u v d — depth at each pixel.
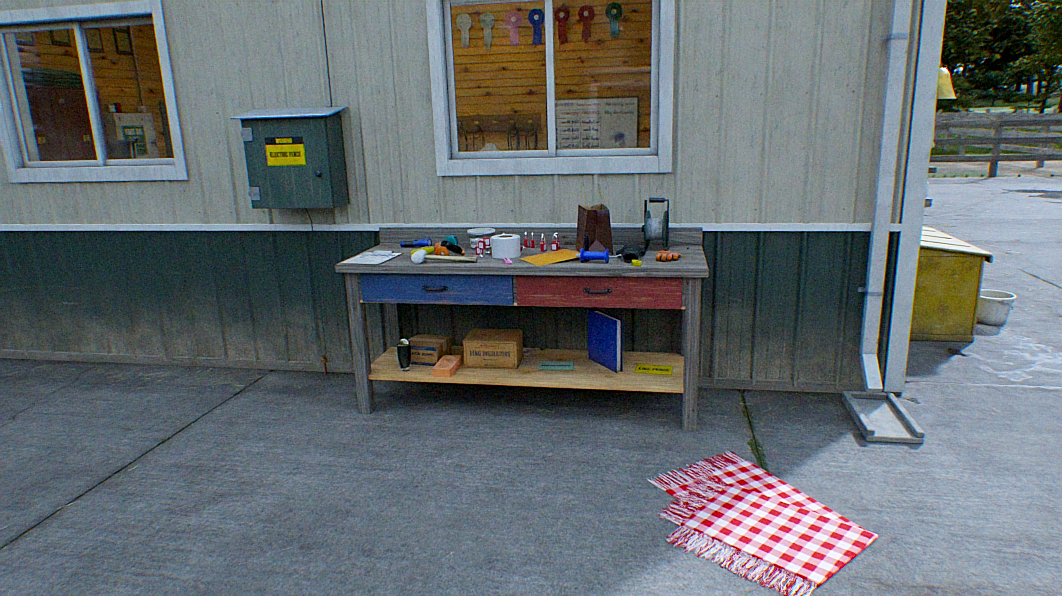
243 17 3.983
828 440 3.348
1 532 2.772
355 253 4.252
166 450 3.446
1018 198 11.745
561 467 3.169
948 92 3.778
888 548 2.511
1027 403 3.690
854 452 3.223
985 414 3.575
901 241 3.637
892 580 2.340
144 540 2.694
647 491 2.945
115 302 4.667
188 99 4.184
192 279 4.510
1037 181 14.242
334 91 4.016
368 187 4.108
